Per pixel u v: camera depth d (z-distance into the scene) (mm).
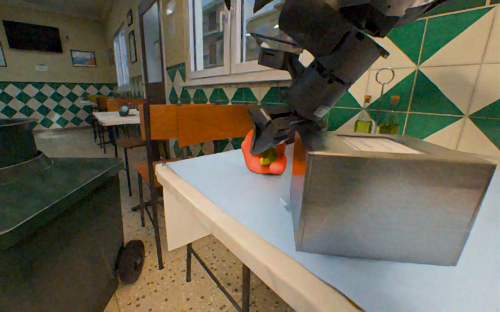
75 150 3142
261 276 167
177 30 1890
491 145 541
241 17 1284
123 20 3378
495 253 165
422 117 653
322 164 146
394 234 151
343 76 214
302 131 232
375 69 735
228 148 1563
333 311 122
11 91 4086
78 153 2983
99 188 746
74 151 3085
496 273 145
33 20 4057
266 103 1186
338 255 165
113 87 5170
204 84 1566
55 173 608
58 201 537
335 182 148
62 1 3925
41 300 496
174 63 2056
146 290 895
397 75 686
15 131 532
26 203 479
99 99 2813
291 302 144
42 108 4478
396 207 145
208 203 251
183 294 884
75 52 4631
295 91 253
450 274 145
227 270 1020
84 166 713
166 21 2047
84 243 662
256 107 260
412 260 155
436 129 630
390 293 132
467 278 141
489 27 506
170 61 2125
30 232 454
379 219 150
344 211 153
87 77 4903
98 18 4749
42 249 504
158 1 2127
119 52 4041
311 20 202
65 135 4300
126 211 1519
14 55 3996
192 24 1743
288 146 393
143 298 857
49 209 508
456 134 595
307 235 164
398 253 155
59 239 559
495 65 511
